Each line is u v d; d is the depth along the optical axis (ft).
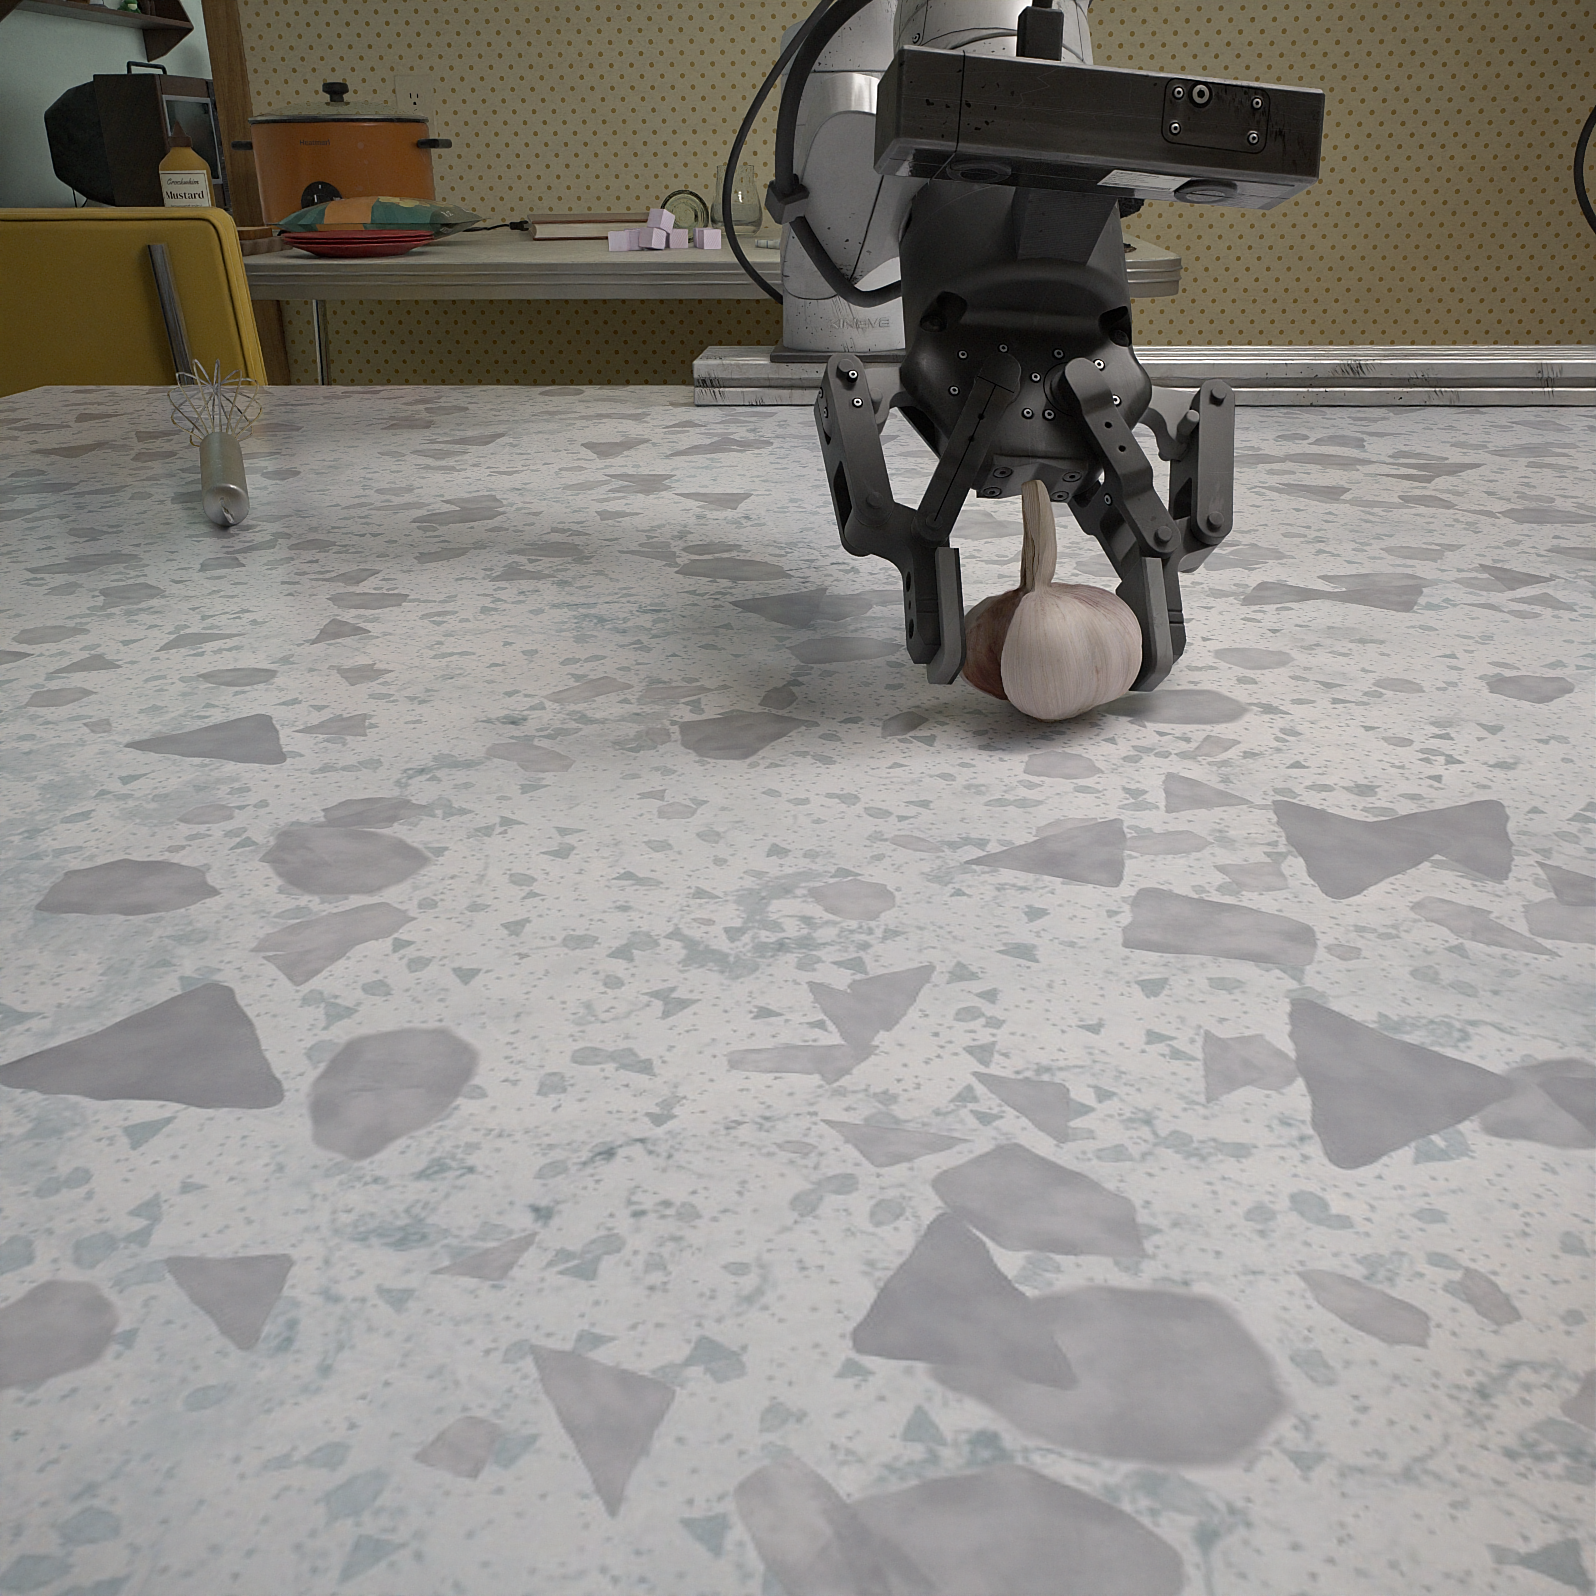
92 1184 0.824
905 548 1.488
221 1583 0.592
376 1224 0.791
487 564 2.075
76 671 1.655
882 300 1.800
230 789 1.340
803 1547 0.605
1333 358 3.294
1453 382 3.256
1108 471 1.525
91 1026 0.975
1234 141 1.360
